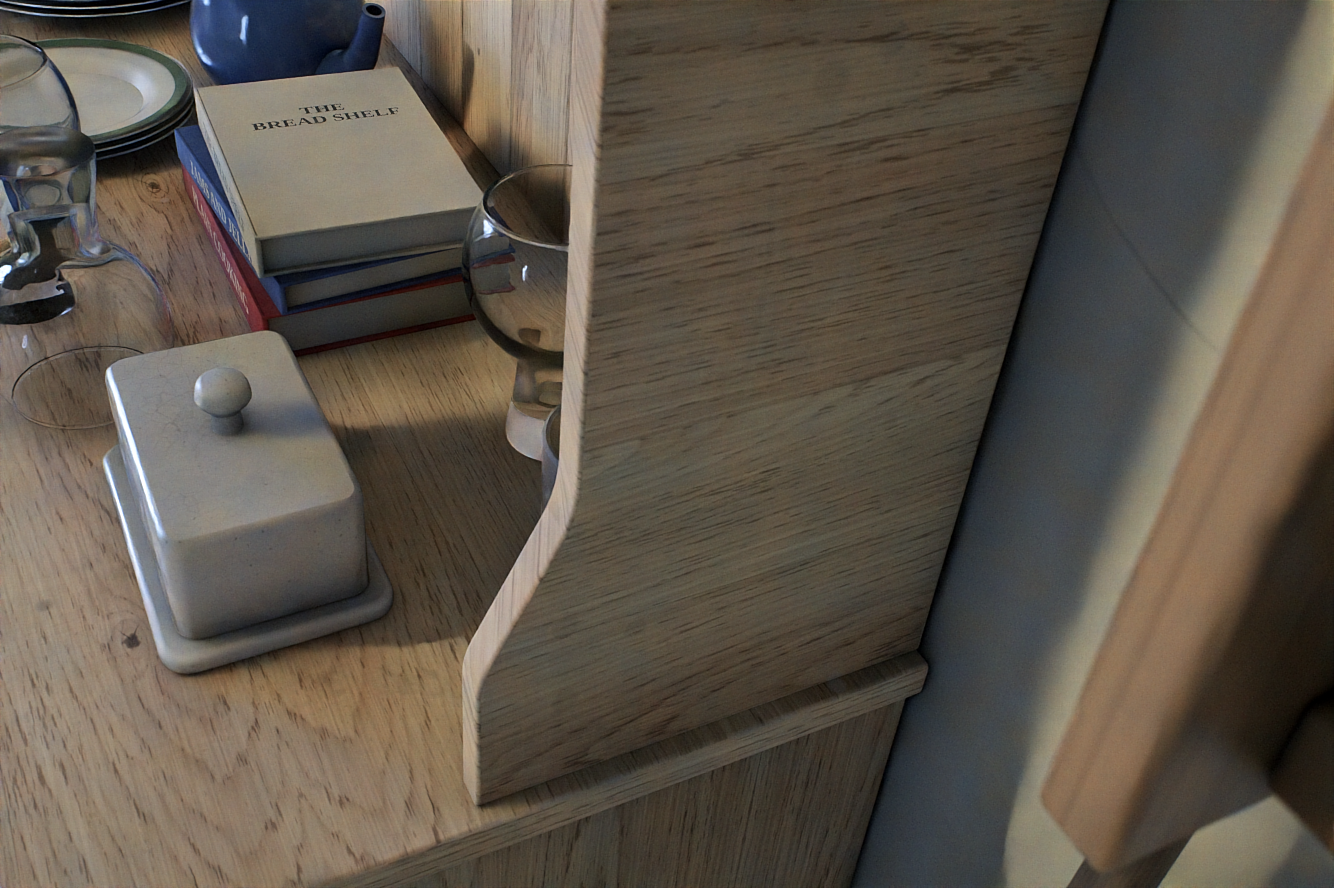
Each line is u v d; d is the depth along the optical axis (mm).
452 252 862
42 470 748
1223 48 452
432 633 678
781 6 419
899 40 449
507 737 580
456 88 1087
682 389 501
